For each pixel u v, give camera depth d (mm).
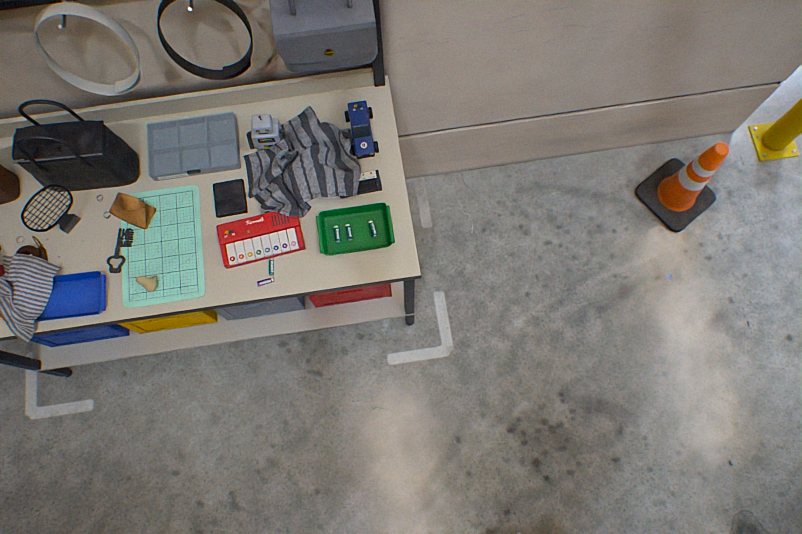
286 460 2572
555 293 2744
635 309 2718
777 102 2981
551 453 2560
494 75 2186
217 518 2515
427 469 2552
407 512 2508
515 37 1996
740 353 2658
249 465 2569
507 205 2862
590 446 2565
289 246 1887
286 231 1918
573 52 2123
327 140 1987
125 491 2550
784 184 2866
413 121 2406
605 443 2567
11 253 1929
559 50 2100
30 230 1949
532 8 1873
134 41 1755
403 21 1843
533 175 2900
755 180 2874
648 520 2484
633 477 2529
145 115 2037
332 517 2508
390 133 2019
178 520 2516
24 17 1610
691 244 2795
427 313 2730
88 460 2586
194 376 2673
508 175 2903
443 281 2768
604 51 2145
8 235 1946
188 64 1725
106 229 1945
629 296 2735
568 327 2702
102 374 2683
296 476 2554
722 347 2666
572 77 2273
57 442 2608
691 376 2635
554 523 2487
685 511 2491
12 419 2638
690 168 2585
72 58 1784
